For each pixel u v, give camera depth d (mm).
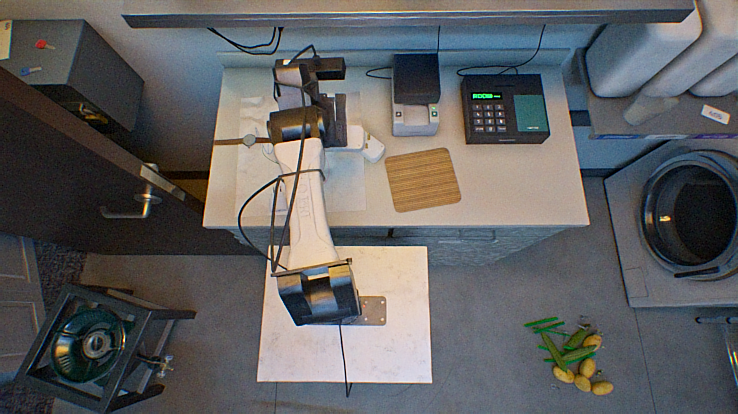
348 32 989
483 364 1722
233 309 1809
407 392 1691
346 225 959
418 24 662
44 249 1909
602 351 1733
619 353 1730
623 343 1742
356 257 904
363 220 961
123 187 889
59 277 1865
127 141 1601
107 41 1020
